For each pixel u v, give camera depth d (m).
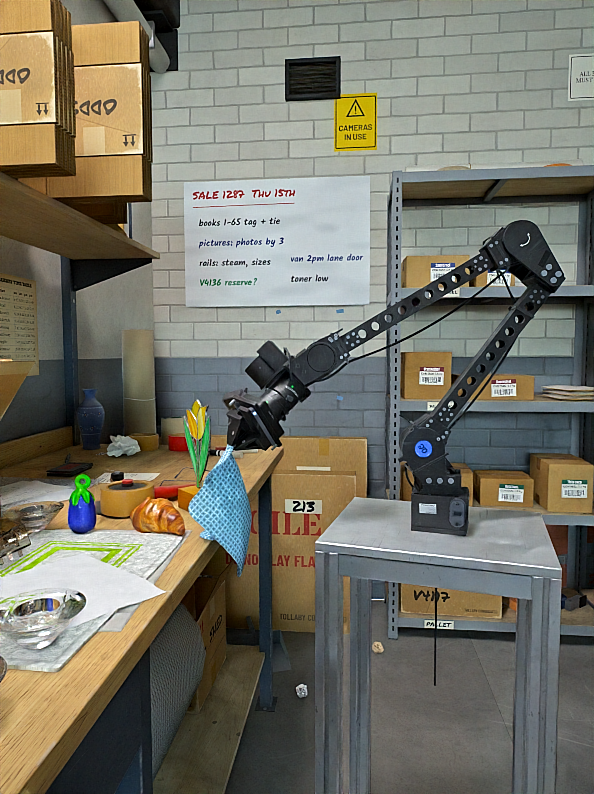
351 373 2.648
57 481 1.352
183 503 1.112
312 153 2.595
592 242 2.455
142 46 1.173
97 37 1.165
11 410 1.606
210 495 0.925
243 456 1.693
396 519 1.045
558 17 2.442
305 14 2.554
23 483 1.319
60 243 1.594
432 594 2.341
